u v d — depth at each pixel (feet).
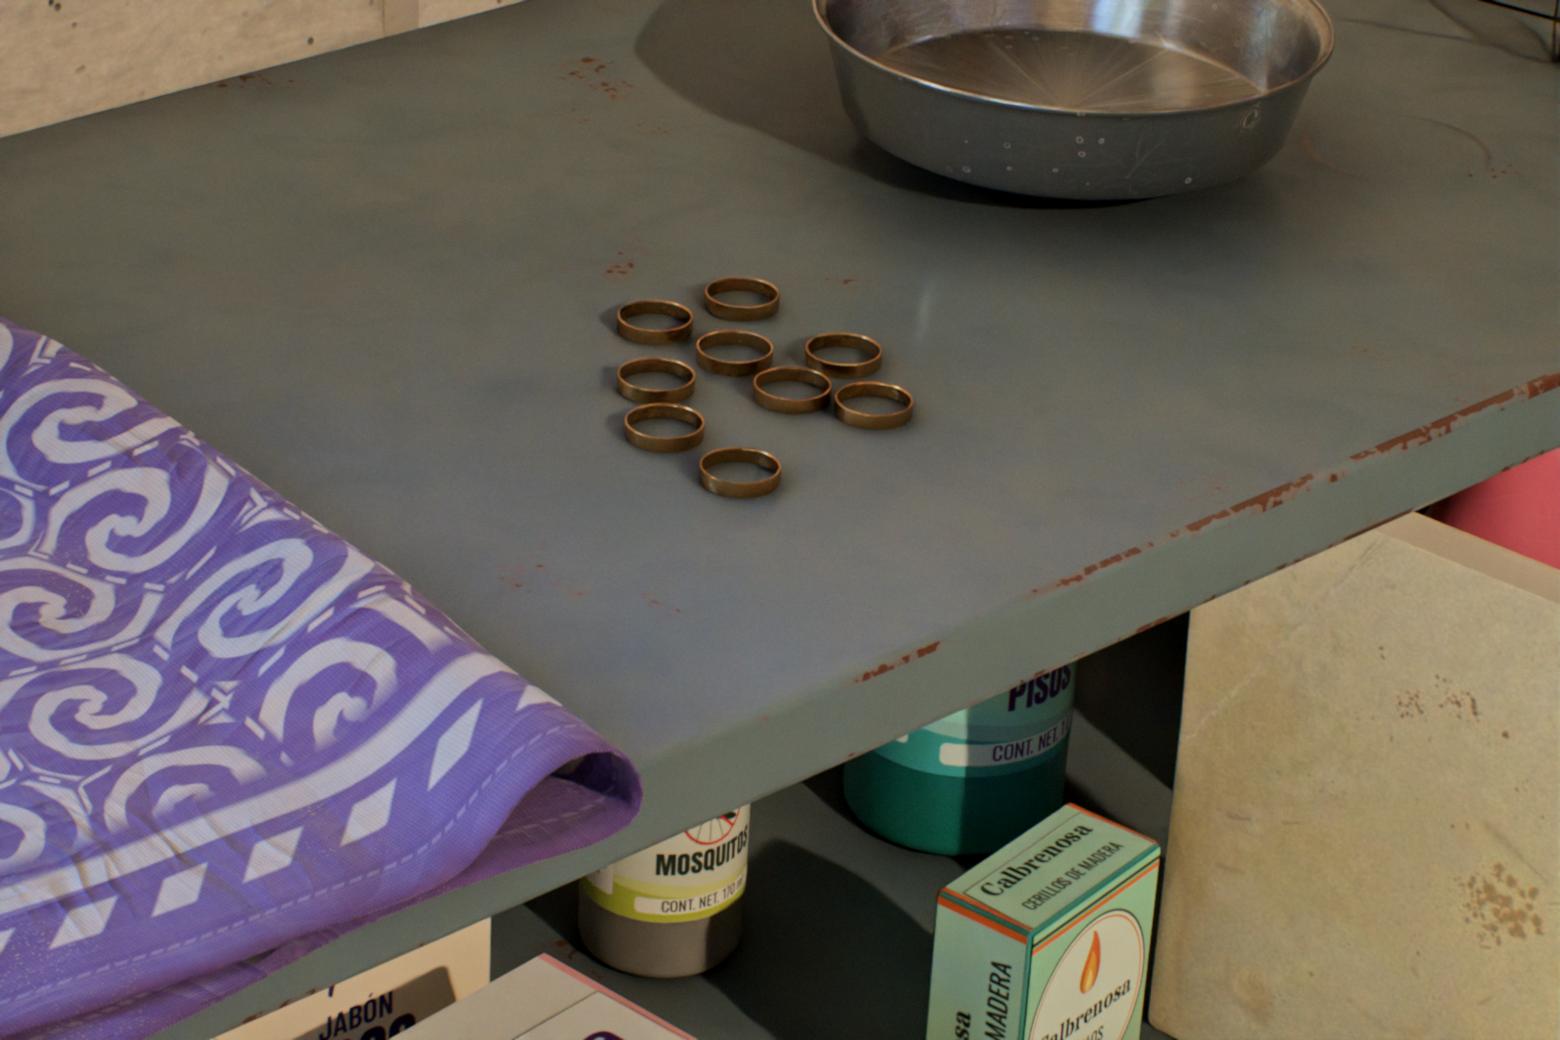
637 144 3.751
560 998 3.814
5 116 3.712
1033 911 3.932
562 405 3.251
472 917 2.701
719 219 3.604
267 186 3.619
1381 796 4.019
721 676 2.874
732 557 3.035
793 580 3.008
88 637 2.862
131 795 2.678
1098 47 3.931
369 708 2.750
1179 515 3.135
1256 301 3.506
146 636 2.862
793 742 2.869
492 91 3.851
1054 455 3.217
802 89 3.897
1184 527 3.118
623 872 4.306
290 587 2.832
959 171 3.609
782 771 2.873
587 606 2.955
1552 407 3.412
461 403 3.245
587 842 2.671
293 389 3.252
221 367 3.282
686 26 4.034
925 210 3.647
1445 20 4.167
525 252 3.518
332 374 3.281
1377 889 4.063
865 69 3.626
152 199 3.580
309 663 2.782
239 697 2.777
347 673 2.770
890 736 2.945
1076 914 3.958
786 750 2.867
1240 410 3.309
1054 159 3.564
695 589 2.987
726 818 4.295
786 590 2.993
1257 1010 4.228
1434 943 4.036
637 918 4.326
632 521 3.078
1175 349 3.408
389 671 2.761
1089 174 3.573
